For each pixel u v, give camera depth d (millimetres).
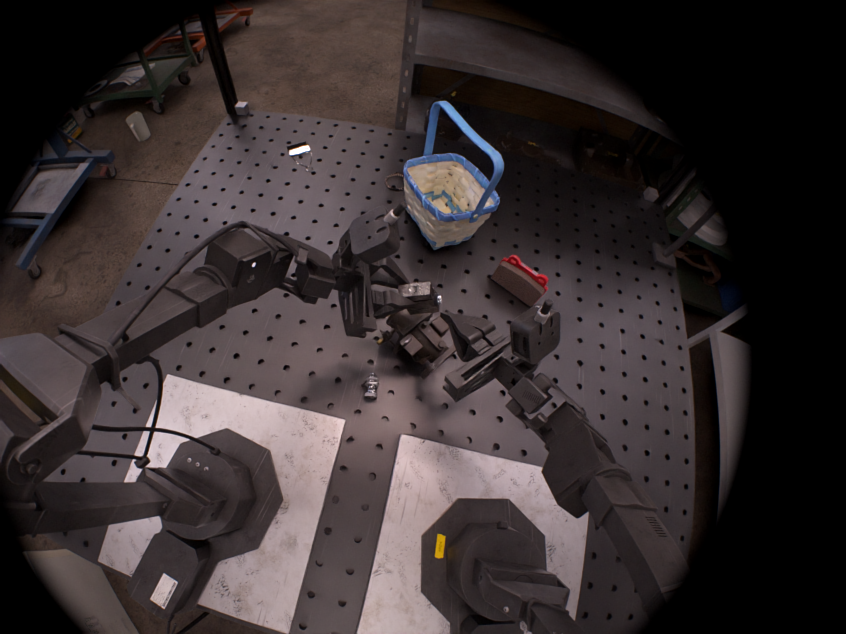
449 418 605
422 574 497
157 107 1976
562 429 348
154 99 1917
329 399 614
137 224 1693
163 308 254
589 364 644
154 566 453
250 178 812
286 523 529
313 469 558
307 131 868
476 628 432
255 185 795
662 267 735
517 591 340
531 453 584
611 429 599
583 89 815
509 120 1278
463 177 708
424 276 708
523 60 853
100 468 563
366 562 522
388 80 2164
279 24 2525
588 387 628
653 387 629
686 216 1098
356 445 586
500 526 450
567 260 731
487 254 731
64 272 1590
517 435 595
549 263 727
